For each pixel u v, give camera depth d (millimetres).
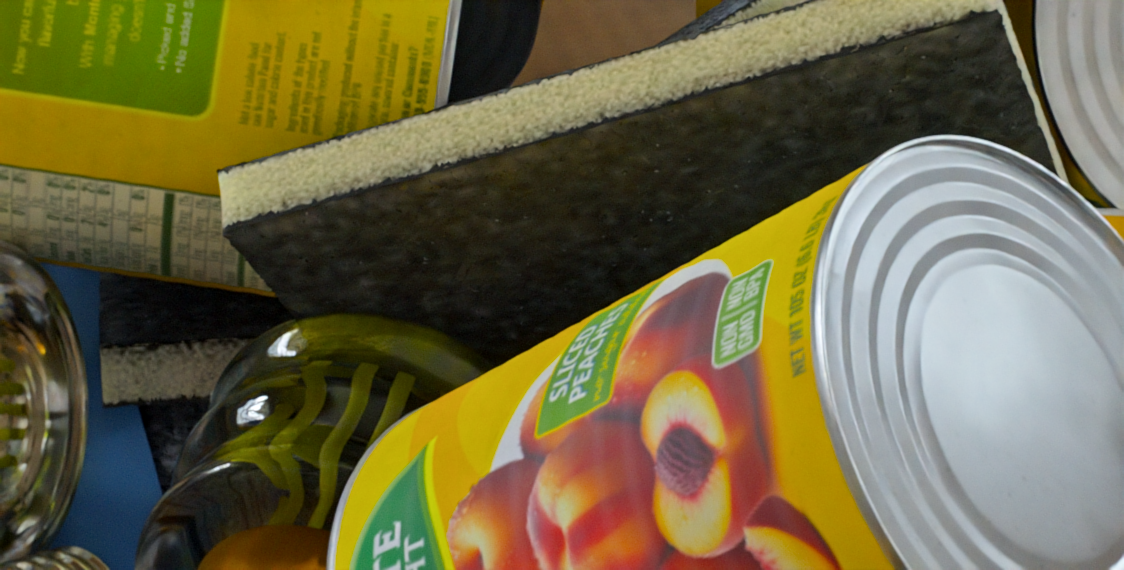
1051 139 515
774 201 503
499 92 489
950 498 401
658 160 489
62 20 512
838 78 476
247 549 481
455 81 671
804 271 402
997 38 473
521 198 493
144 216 525
